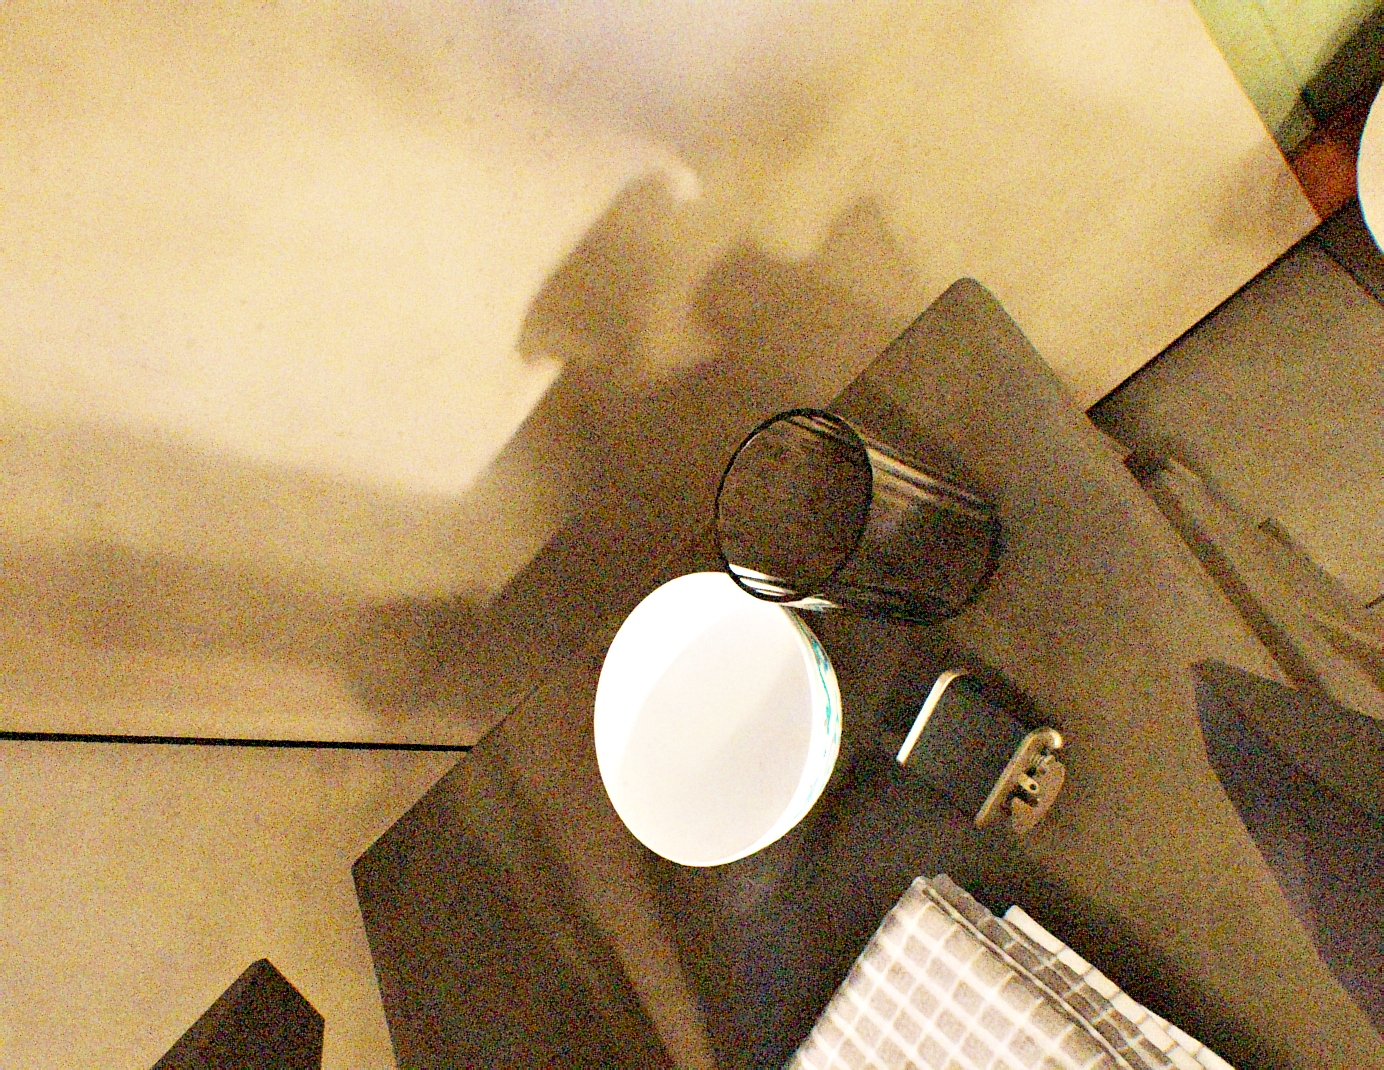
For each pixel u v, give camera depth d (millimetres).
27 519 649
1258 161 767
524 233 595
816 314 741
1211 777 323
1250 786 69
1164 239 808
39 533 663
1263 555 428
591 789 536
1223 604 330
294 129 498
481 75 507
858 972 342
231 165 502
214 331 579
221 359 597
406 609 881
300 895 917
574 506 838
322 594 822
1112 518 352
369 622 879
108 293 537
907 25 565
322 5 455
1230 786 74
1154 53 643
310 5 454
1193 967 322
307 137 503
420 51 487
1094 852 347
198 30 447
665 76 541
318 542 766
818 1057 351
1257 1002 308
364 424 680
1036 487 373
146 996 784
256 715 944
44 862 795
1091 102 660
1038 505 372
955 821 385
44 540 670
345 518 753
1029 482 375
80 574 708
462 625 934
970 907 335
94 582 719
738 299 701
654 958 493
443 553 831
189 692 875
